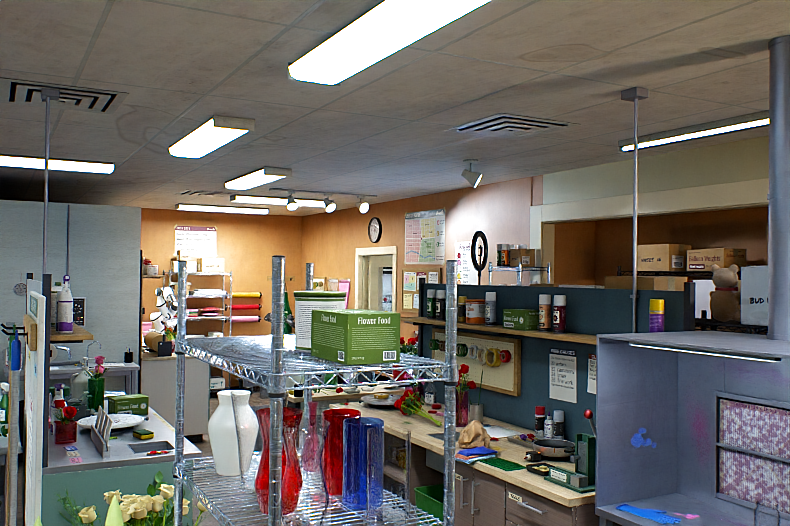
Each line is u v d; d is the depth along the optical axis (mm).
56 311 3605
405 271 8752
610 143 5042
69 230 7209
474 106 3995
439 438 4153
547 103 3904
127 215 7498
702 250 5350
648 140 4705
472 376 4750
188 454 3622
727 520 2778
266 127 4642
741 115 4123
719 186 4982
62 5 2555
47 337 3333
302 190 8092
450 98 3821
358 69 3045
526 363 4314
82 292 7294
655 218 6277
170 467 3581
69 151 5673
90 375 4702
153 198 9212
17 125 4682
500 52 3026
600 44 2906
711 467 2919
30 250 7080
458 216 7800
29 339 2195
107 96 3823
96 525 3422
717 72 3278
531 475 3296
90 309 7327
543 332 3977
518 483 3235
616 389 2967
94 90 3725
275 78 3474
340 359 1633
